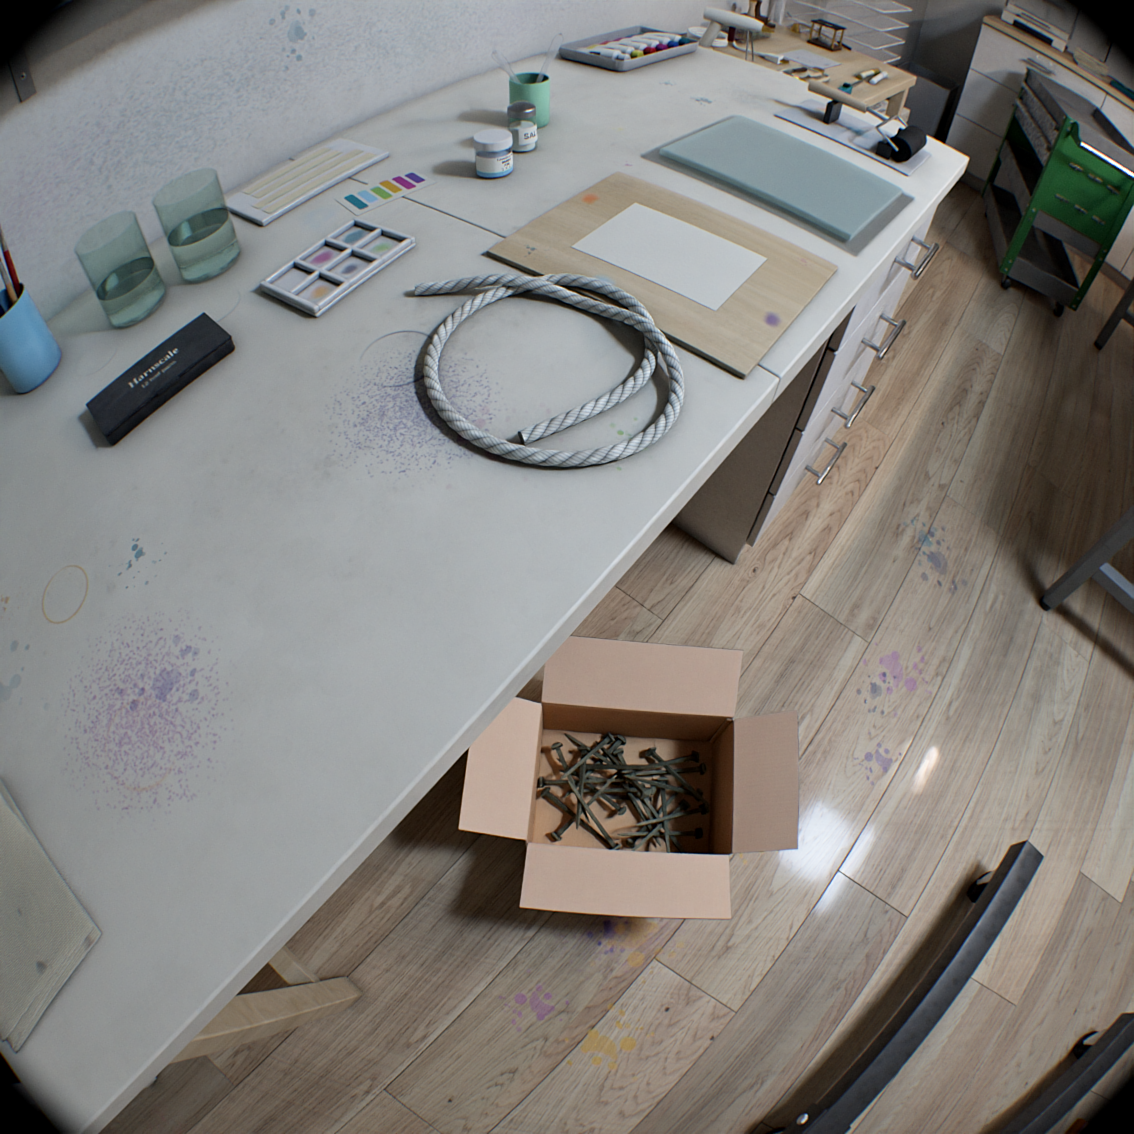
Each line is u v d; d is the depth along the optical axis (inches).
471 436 18.55
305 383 20.13
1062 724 46.60
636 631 50.70
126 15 15.96
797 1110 33.02
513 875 41.88
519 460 18.44
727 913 34.00
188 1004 11.29
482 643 16.04
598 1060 35.51
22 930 11.17
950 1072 33.10
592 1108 33.71
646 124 30.09
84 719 14.51
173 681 15.22
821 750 46.26
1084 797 43.22
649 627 50.88
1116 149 49.45
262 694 15.20
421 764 14.58
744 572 53.33
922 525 56.07
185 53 19.88
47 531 17.34
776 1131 31.84
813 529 55.48
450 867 42.04
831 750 46.24
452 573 16.93
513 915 40.53
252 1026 21.07
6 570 16.60
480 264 23.14
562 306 21.94
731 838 37.77
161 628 15.92
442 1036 36.09
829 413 44.70
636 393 20.00
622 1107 33.74
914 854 42.15
